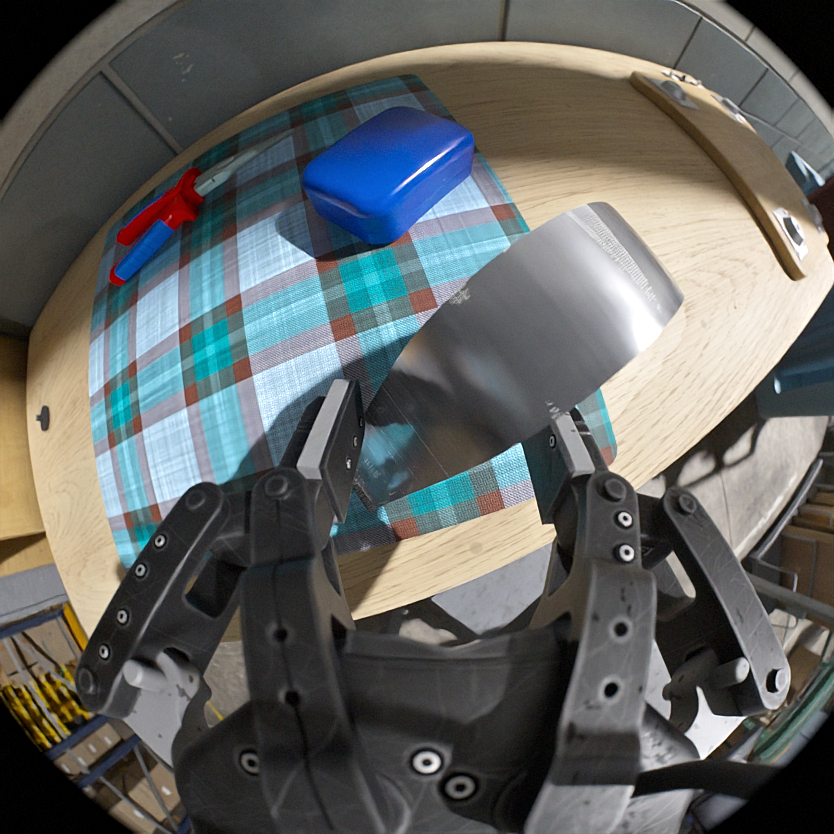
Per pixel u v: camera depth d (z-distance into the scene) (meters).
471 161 0.143
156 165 0.182
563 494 0.066
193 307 0.162
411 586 0.143
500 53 0.174
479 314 0.056
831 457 0.698
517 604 0.708
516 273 0.052
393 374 0.077
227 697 0.956
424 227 0.156
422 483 0.095
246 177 0.170
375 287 0.155
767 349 0.137
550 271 0.051
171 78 0.099
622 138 0.157
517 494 0.143
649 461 0.140
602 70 0.168
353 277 0.156
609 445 0.142
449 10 0.131
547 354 0.053
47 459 0.170
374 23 0.136
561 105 0.163
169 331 0.162
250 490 0.062
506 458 0.145
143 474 0.156
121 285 0.172
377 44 0.166
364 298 0.155
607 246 0.050
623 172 0.155
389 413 0.088
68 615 0.988
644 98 0.162
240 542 0.054
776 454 0.886
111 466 0.159
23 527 0.138
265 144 0.149
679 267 0.147
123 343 0.166
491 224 0.154
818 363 0.432
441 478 0.084
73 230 0.160
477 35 0.171
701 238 0.147
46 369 0.180
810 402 0.467
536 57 0.172
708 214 0.148
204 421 0.155
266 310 0.158
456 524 0.143
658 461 0.140
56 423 0.171
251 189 0.168
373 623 0.965
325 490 0.067
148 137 0.143
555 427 0.072
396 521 0.145
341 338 0.154
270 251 0.161
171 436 0.156
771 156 0.130
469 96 0.167
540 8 0.120
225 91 0.152
